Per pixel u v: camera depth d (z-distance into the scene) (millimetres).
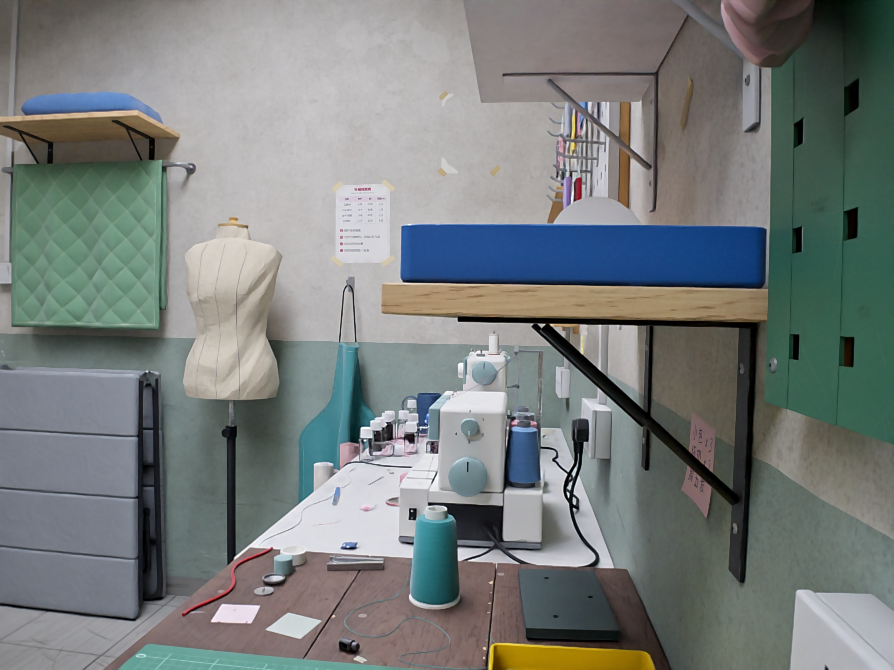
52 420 2368
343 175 2477
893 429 214
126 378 2337
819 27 272
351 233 2479
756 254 357
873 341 229
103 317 2478
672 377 676
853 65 244
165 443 2581
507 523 1073
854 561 296
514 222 2416
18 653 2068
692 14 443
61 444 2364
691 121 614
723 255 359
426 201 2447
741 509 441
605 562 1025
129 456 2336
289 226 2504
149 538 2490
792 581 364
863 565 288
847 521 305
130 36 2552
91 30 2569
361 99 2462
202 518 2574
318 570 867
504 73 788
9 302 2637
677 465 644
